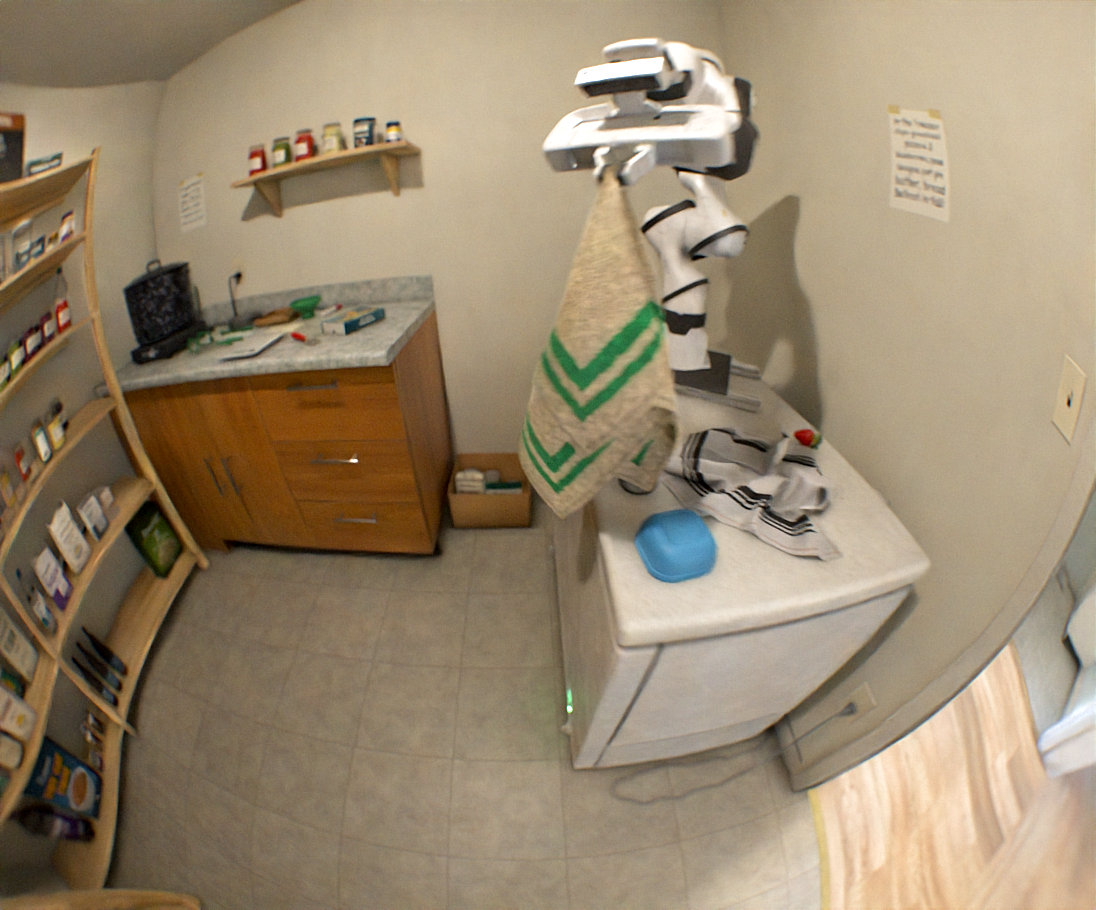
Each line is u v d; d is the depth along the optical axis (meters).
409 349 1.162
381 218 1.287
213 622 1.130
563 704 1.035
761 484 0.547
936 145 0.307
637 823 0.708
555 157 0.360
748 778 0.769
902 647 0.514
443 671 1.117
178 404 1.028
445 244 1.361
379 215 1.280
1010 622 0.228
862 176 0.572
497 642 1.219
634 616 0.410
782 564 0.460
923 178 0.393
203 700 0.847
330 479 1.220
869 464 0.693
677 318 0.872
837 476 0.619
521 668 1.139
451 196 1.264
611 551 0.496
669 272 0.844
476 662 1.152
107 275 0.877
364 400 1.068
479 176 1.231
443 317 1.518
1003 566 0.293
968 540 0.398
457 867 0.592
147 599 1.027
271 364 0.947
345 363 0.962
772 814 0.644
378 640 1.193
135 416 1.035
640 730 0.638
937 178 0.353
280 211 1.204
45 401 0.588
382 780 0.792
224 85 0.820
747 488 0.544
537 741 0.934
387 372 1.026
